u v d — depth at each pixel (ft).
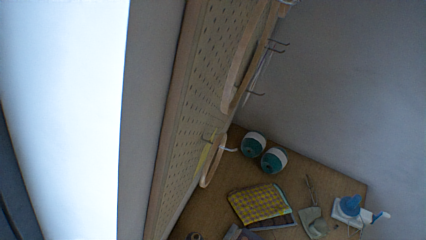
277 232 4.213
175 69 1.287
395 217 5.233
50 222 1.870
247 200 4.302
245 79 1.931
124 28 0.812
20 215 1.723
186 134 1.735
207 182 2.417
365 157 4.733
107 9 0.793
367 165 4.806
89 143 1.179
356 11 3.561
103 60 0.904
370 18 3.548
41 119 1.207
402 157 4.494
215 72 1.727
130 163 1.329
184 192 2.772
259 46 1.933
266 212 4.246
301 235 4.254
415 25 3.393
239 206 4.251
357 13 3.570
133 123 1.164
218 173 4.589
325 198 4.702
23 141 1.374
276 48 4.212
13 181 1.544
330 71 4.133
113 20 0.808
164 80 1.277
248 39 1.343
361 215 4.428
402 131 4.251
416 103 3.939
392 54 3.697
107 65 0.910
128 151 1.243
